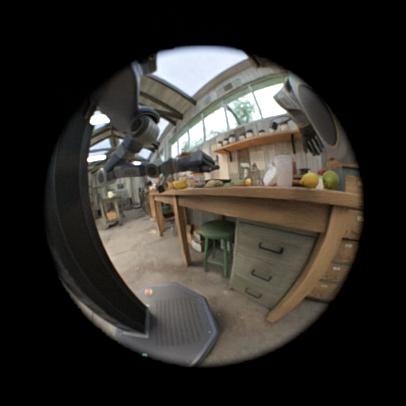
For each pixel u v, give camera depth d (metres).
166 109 1.316
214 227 0.731
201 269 0.825
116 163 0.276
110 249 1.006
